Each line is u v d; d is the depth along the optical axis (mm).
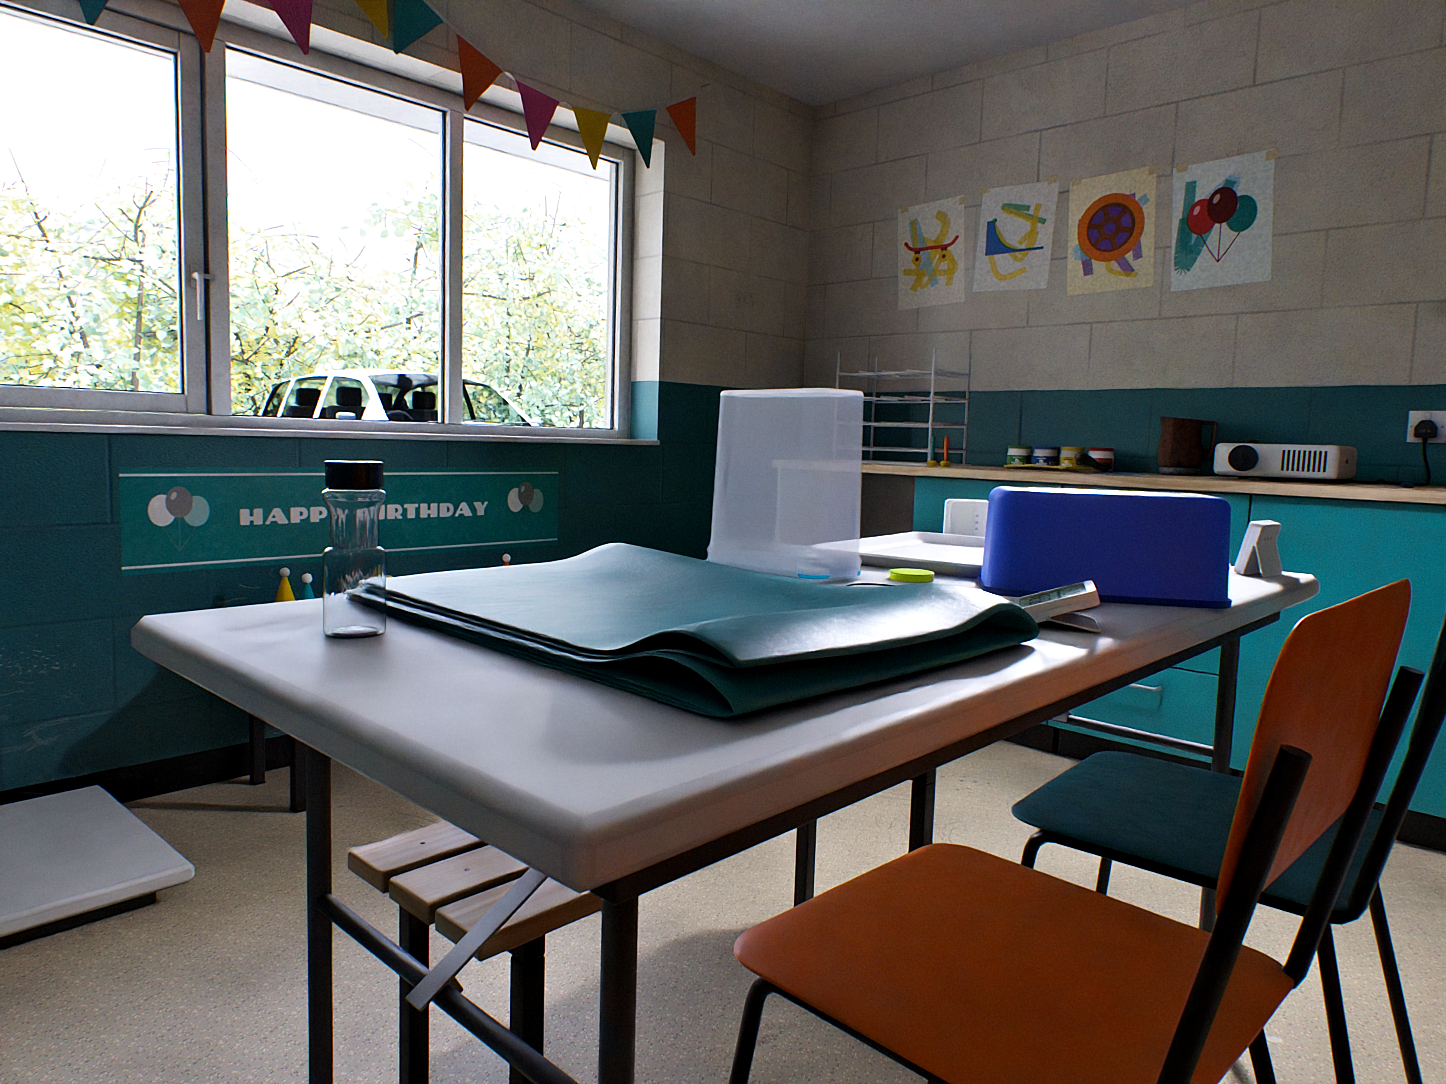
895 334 3808
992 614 870
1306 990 1689
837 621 774
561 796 505
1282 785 585
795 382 4096
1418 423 2621
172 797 2408
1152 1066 755
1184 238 3058
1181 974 890
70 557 2241
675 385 3591
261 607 1006
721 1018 1557
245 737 2566
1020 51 3401
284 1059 1424
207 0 2305
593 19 3179
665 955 1741
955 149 3592
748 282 3830
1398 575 2284
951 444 3661
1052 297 3364
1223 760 1537
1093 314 3268
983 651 857
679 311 3573
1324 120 2784
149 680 2385
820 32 3295
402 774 578
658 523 3589
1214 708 2579
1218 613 1190
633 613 935
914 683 767
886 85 3763
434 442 2893
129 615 2341
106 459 2277
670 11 3167
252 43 2579
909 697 724
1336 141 2767
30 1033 1467
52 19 2288
